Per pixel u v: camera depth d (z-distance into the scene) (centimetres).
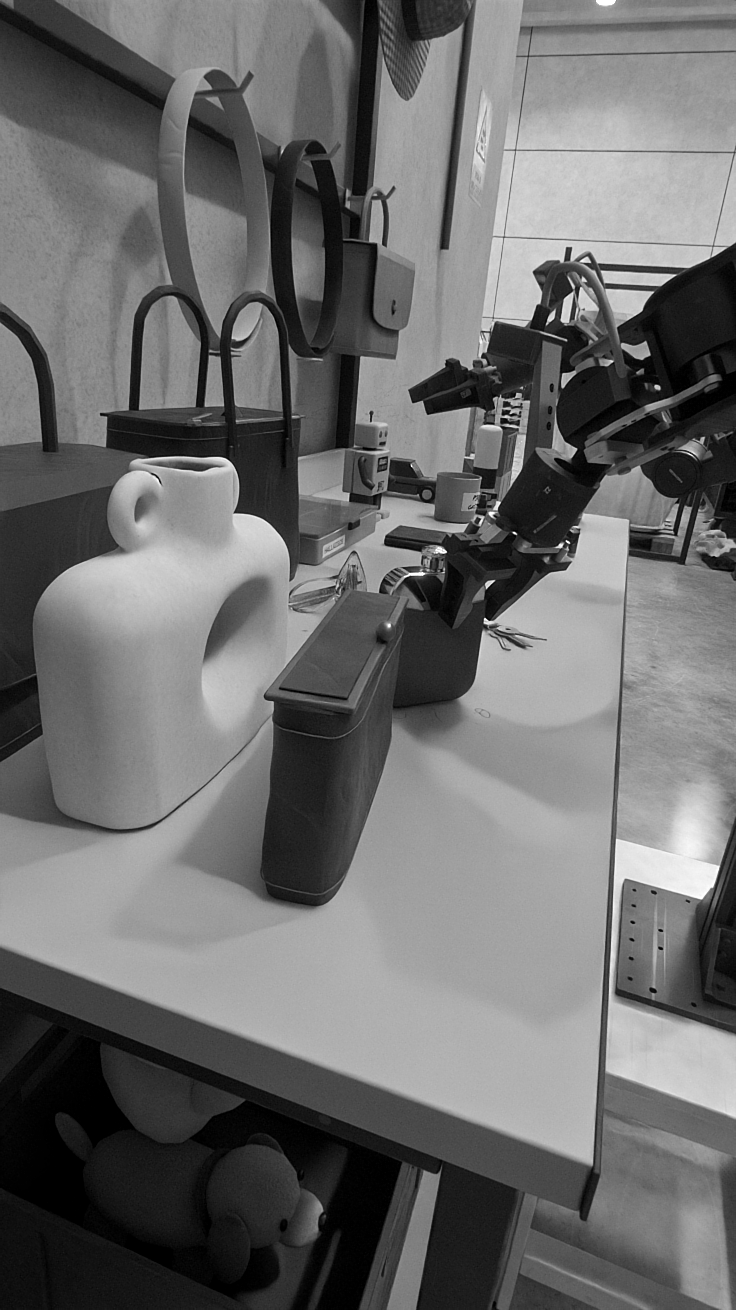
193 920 39.2
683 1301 88.1
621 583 111.0
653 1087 76.4
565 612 95.2
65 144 81.5
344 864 41.4
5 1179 75.8
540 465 53.9
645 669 318.3
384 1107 31.5
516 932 40.4
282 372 84.3
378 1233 82.4
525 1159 29.9
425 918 40.8
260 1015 34.0
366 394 189.0
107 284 92.0
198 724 48.2
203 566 47.0
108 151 87.8
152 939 37.7
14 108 74.5
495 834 48.7
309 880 40.0
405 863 45.1
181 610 43.9
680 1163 117.9
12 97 74.0
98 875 41.8
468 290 270.6
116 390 97.5
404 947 38.6
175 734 45.8
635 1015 84.8
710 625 384.8
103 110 85.8
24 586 49.2
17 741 52.9
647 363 50.9
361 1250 80.7
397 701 63.6
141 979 35.3
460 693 66.2
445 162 214.0
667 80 1790.9
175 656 44.0
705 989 86.5
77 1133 77.1
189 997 34.6
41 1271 65.2
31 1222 62.9
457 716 64.5
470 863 45.6
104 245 90.2
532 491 54.6
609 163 1882.5
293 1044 32.7
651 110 1819.8
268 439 83.4
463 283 261.6
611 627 91.0
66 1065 82.5
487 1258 34.4
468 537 53.2
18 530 47.7
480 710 66.0
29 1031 106.8
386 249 138.0
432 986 36.4
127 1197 73.1
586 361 52.1
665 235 1894.3
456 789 53.4
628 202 1896.6
